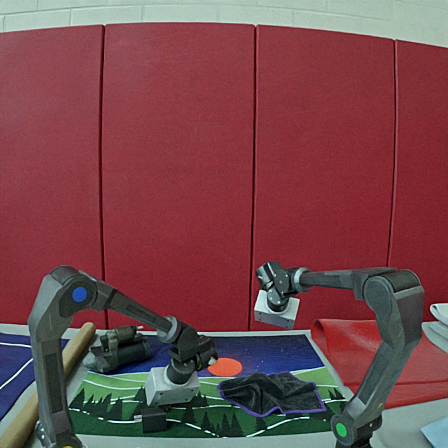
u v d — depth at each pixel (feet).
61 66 3.871
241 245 4.259
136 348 3.230
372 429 1.819
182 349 2.175
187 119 4.027
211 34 3.893
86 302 1.634
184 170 4.109
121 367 3.196
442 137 4.164
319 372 3.138
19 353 3.283
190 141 4.064
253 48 3.934
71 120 3.970
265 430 2.349
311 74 4.001
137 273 4.260
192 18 4.037
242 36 3.909
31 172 4.035
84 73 3.897
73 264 4.214
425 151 4.182
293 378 3.040
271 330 4.432
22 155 4.001
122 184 4.103
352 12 4.086
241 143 4.089
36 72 3.865
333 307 4.423
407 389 2.727
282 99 4.033
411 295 1.560
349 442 1.764
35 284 4.232
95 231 4.168
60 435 1.575
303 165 4.152
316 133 4.104
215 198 4.168
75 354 3.162
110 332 3.108
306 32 3.924
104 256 4.228
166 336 2.110
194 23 3.865
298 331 4.083
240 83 3.989
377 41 3.963
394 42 3.995
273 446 2.181
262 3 4.038
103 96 3.947
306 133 4.100
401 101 4.081
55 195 4.087
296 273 2.314
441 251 4.383
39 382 1.571
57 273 1.688
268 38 3.922
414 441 2.118
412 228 4.318
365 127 4.113
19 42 3.799
